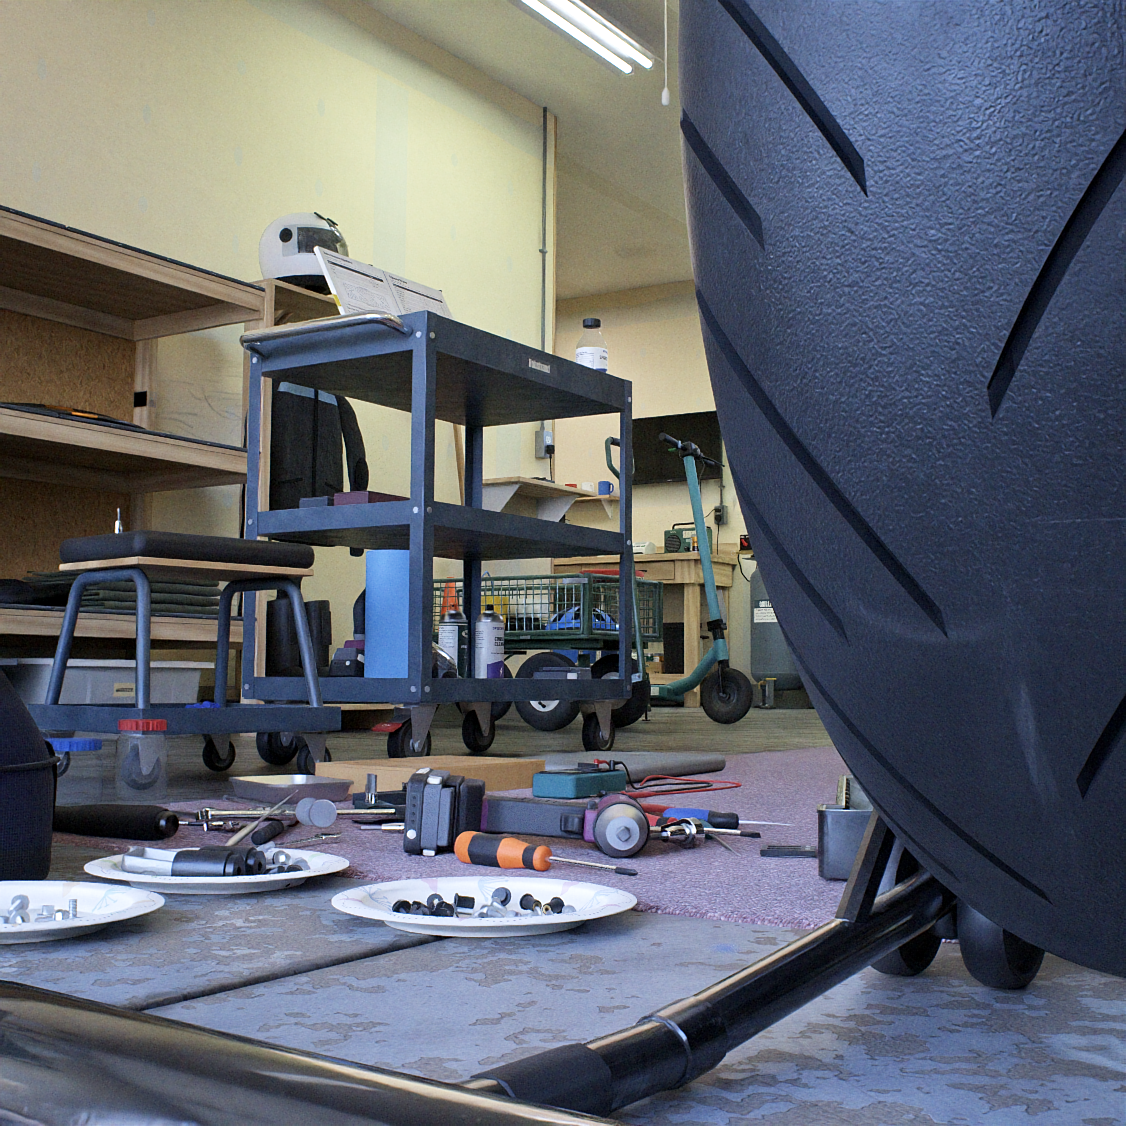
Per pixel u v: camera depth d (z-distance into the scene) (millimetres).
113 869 1208
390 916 961
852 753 472
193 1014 744
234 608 4837
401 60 5706
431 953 919
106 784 2292
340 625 5282
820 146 374
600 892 1081
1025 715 399
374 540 2992
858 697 439
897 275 366
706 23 411
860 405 383
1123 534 361
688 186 432
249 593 2869
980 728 410
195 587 4043
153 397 4488
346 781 1989
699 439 9195
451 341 2745
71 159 4328
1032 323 356
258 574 2446
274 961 887
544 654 4753
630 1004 779
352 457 4860
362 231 5470
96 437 3682
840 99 369
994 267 352
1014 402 359
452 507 2728
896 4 357
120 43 4502
